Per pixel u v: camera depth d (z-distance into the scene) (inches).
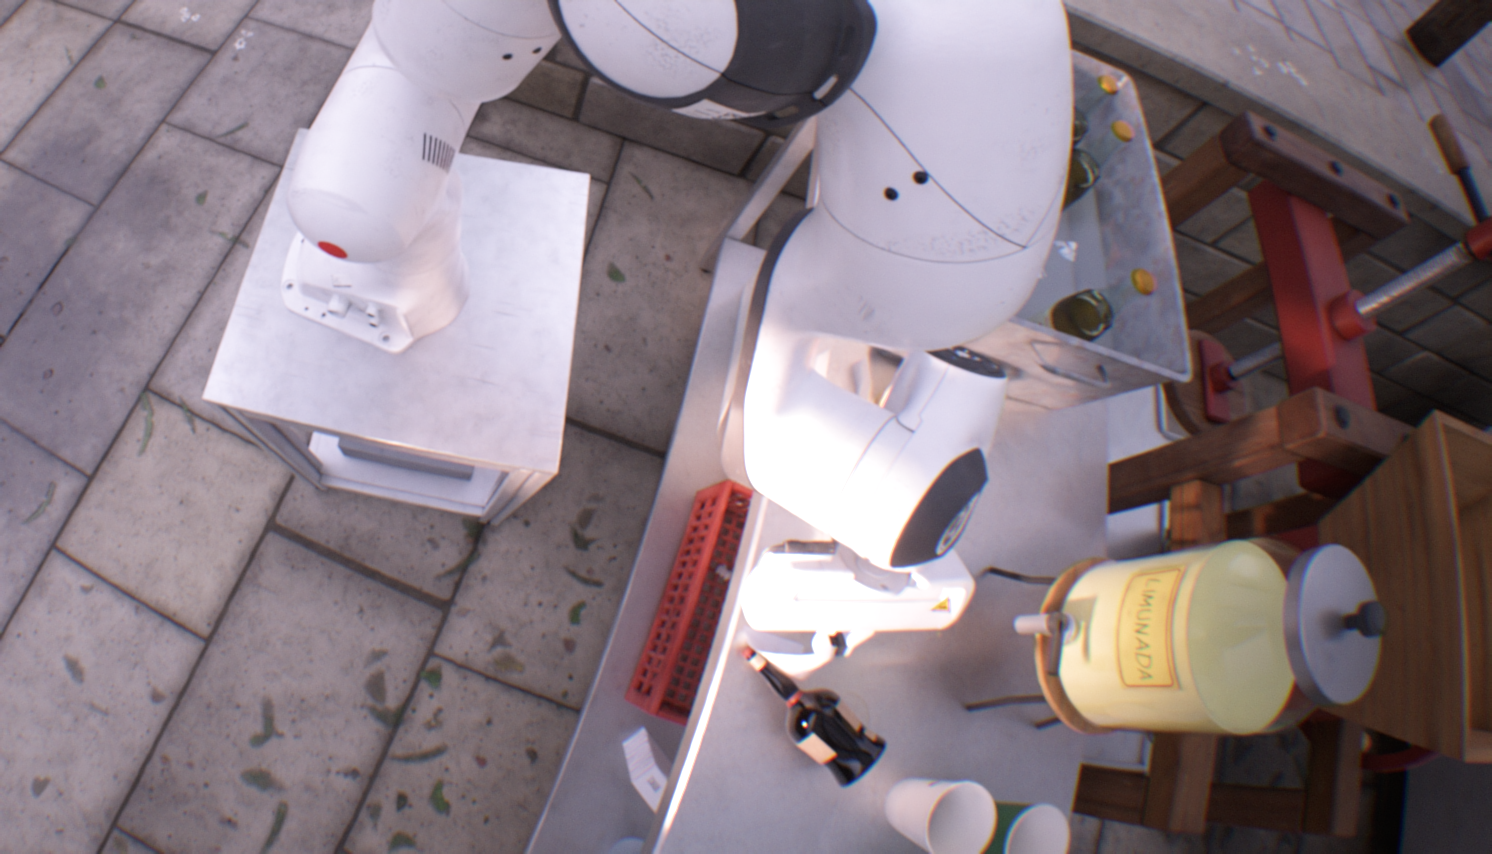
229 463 56.64
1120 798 17.85
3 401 59.02
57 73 81.71
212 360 61.85
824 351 30.13
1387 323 40.72
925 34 8.57
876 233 10.31
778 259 14.12
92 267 67.04
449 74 15.98
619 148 74.73
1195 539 21.56
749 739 21.22
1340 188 23.77
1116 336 25.43
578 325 63.61
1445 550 10.27
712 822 19.54
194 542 52.81
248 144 75.38
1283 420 19.20
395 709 45.78
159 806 40.82
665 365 61.23
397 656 48.08
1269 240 26.93
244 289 32.58
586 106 73.47
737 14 8.05
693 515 45.83
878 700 21.49
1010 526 24.82
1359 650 8.46
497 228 34.35
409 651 48.30
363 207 18.21
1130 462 27.92
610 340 62.72
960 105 8.50
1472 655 9.47
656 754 36.09
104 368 61.19
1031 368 25.08
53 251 68.00
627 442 57.43
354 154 18.59
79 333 63.07
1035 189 8.68
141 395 59.85
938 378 16.22
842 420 16.26
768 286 14.51
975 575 23.83
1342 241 25.66
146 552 52.17
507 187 35.66
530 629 49.11
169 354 62.11
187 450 57.18
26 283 65.92
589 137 75.57
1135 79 42.07
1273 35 39.71
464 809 41.42
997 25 8.03
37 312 64.18
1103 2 40.52
